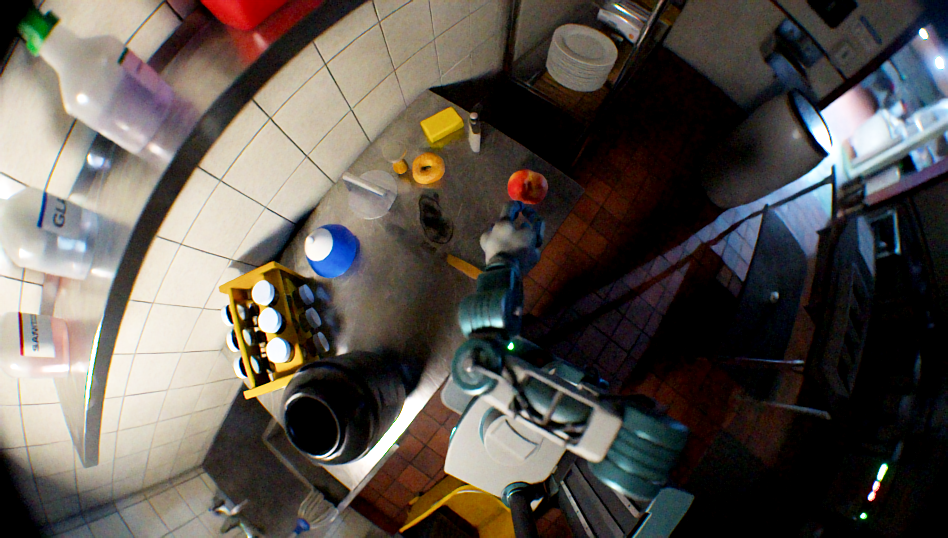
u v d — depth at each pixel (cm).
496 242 47.0
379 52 54.6
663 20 117.9
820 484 117.7
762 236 139.6
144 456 39.8
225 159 39.4
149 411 41.1
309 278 68.2
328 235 61.3
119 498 26.3
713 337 153.4
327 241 60.6
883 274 105.7
